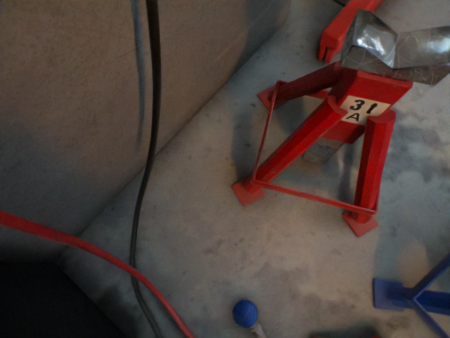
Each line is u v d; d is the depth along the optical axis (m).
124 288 0.461
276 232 0.485
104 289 0.461
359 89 0.297
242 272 0.466
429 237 0.478
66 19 0.235
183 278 0.465
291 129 0.545
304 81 0.412
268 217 0.493
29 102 0.256
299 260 0.470
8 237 0.347
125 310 0.451
